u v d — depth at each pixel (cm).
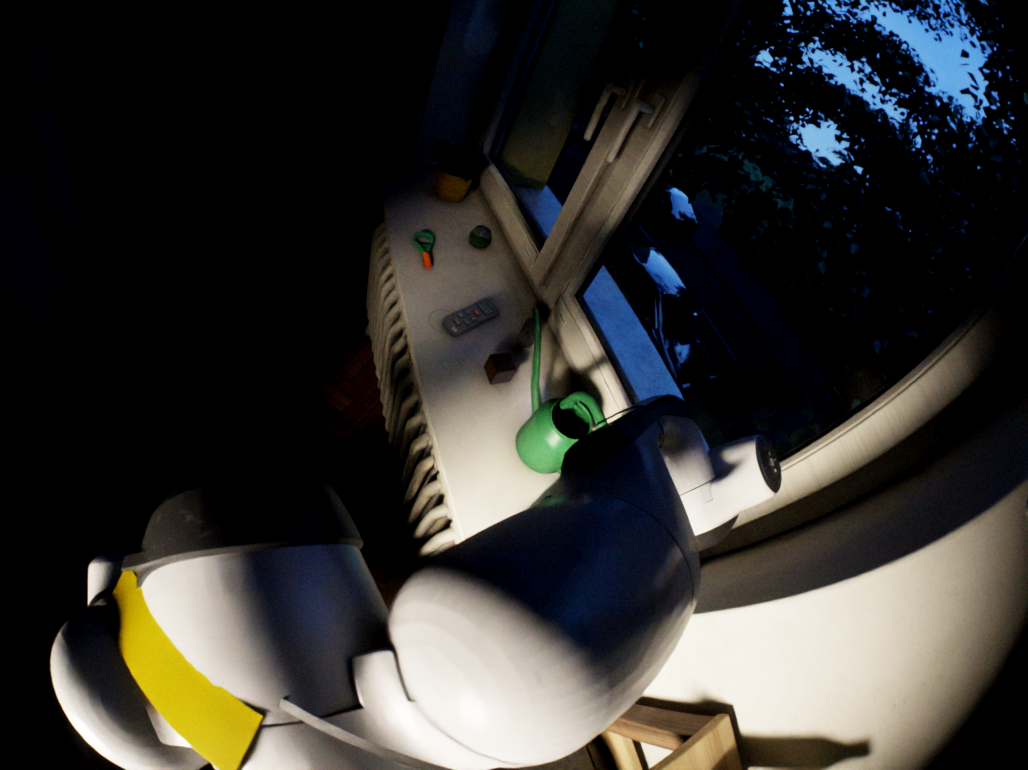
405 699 8.2
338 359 168.5
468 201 126.9
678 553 13.6
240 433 132.6
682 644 32.1
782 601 22.0
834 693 12.7
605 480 19.7
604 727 7.3
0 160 55.4
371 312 151.5
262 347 159.0
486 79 112.6
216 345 151.0
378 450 148.9
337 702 7.8
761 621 23.4
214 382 140.6
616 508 15.1
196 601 8.2
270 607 9.1
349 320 183.5
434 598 9.7
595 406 60.3
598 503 15.5
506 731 6.6
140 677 5.7
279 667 7.7
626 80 59.4
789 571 27.0
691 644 30.9
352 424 152.1
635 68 57.7
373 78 142.2
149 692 5.3
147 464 108.3
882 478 27.5
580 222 84.6
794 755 12.0
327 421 149.2
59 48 136.8
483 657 7.8
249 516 10.9
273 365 155.7
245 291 173.8
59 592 55.4
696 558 15.3
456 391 79.6
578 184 80.2
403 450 105.9
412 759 6.3
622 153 66.2
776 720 16.9
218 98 311.8
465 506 65.2
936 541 9.9
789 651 19.4
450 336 88.1
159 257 166.8
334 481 135.2
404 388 100.2
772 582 27.2
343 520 14.3
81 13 134.4
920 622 8.3
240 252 188.0
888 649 10.0
